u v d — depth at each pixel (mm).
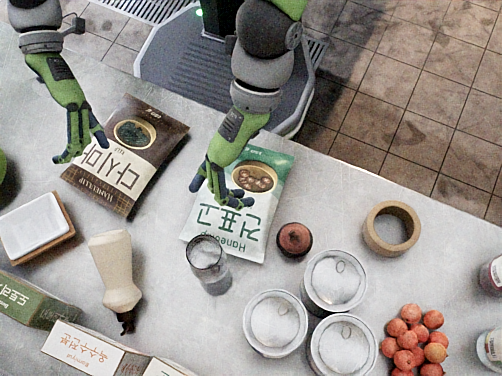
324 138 1981
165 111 1071
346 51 2119
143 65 1807
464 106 2018
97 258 870
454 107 2017
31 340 913
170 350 902
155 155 993
